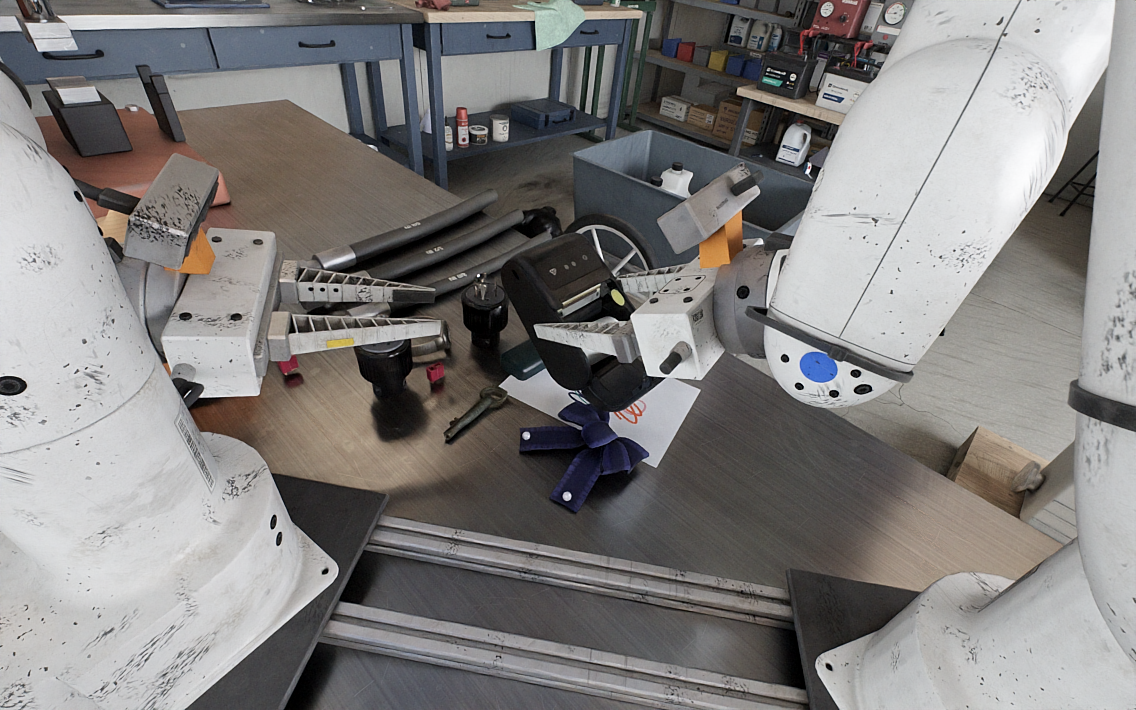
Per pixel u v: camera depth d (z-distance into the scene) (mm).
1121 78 109
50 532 218
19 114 282
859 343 240
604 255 2023
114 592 247
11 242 163
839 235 225
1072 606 217
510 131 3268
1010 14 194
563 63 3863
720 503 451
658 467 473
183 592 253
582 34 3015
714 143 4085
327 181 857
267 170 864
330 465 436
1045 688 227
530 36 2765
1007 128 183
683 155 2182
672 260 1846
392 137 2956
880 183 206
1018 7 192
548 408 515
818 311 245
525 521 416
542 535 408
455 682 325
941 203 197
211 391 319
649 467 472
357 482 427
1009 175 189
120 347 206
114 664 234
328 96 2799
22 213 165
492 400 505
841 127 228
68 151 723
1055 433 1965
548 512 425
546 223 1566
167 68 1773
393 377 477
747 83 3743
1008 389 2146
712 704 314
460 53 2540
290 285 377
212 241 366
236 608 282
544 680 324
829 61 3309
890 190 205
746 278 321
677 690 317
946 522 463
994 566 433
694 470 475
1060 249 3378
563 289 427
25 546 225
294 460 436
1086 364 125
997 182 190
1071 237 3567
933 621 284
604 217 1835
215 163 863
